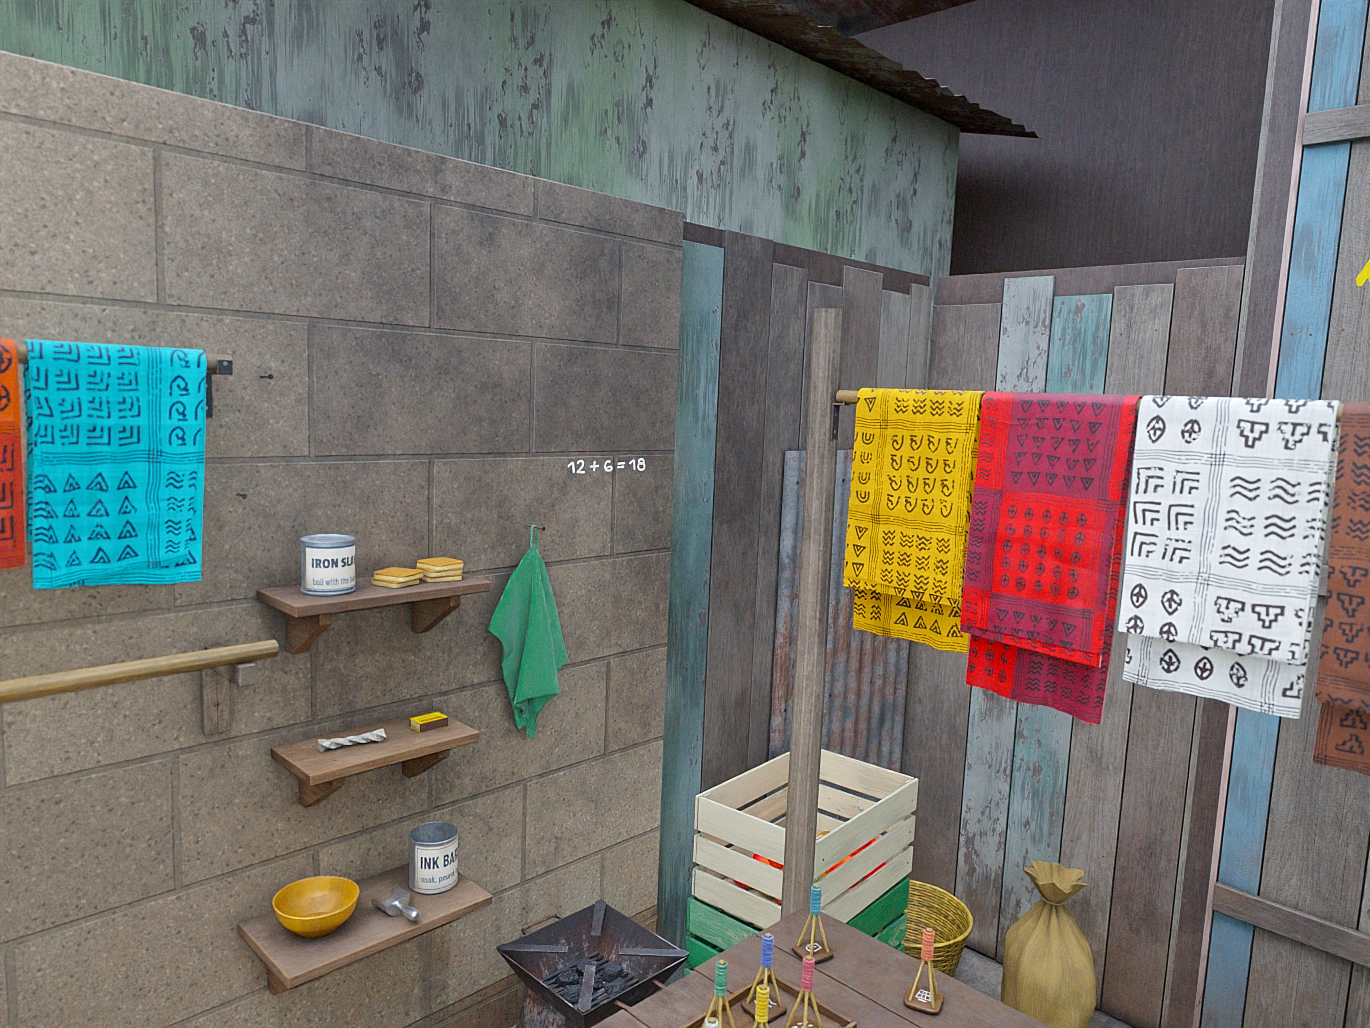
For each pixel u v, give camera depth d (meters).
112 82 1.354
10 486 1.248
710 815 2.287
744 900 2.238
